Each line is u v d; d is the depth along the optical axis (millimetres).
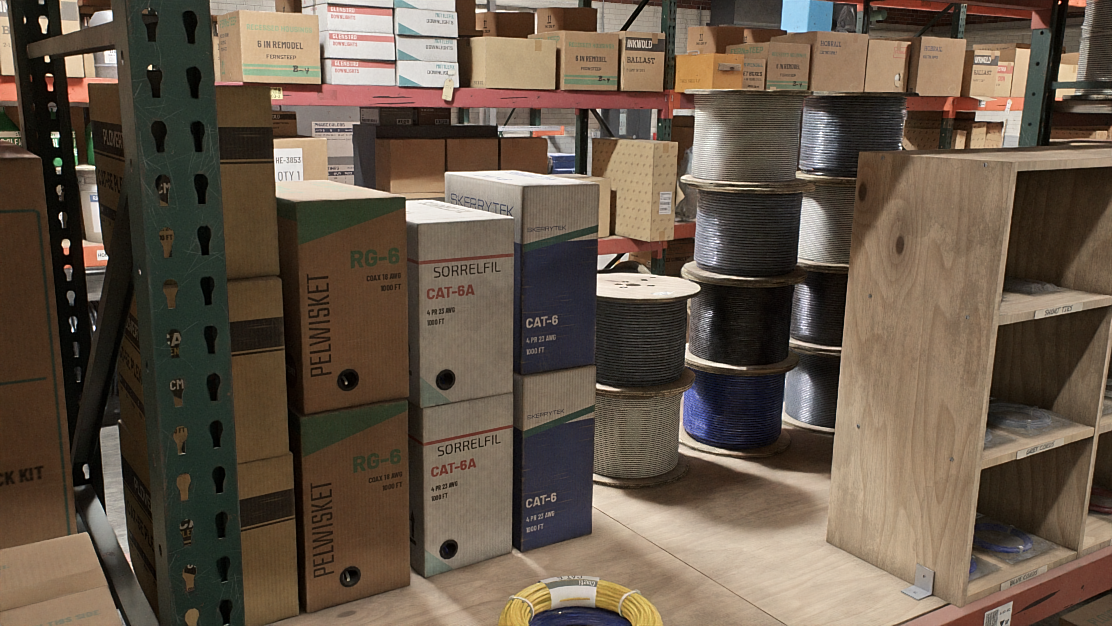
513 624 1530
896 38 8841
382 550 1885
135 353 1694
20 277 1316
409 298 1866
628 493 2403
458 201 2168
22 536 1381
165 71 923
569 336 2046
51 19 1736
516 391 2024
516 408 2031
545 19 7072
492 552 2048
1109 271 1982
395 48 5580
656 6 15073
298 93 5310
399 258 1799
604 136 15324
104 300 1329
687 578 1984
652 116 15441
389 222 1774
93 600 1082
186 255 965
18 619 1045
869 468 2036
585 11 6982
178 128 939
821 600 1909
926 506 1928
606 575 1990
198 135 1015
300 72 5262
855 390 2045
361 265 1759
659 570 2015
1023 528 2199
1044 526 2157
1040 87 3391
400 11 5513
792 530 2215
